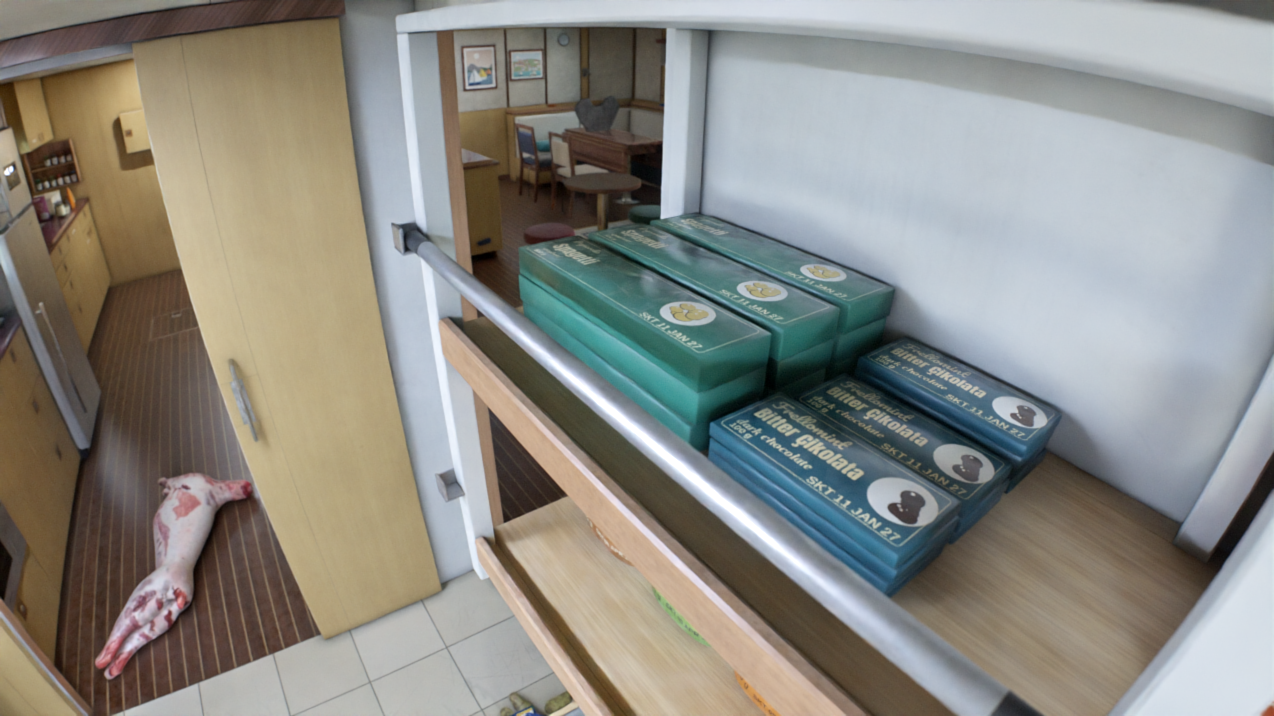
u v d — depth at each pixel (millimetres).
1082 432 464
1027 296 477
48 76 3975
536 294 635
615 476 466
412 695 1903
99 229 4758
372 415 1827
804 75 598
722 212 761
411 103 530
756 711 614
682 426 479
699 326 486
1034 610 347
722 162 734
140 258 5097
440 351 660
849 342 558
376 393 1806
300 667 1952
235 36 1195
